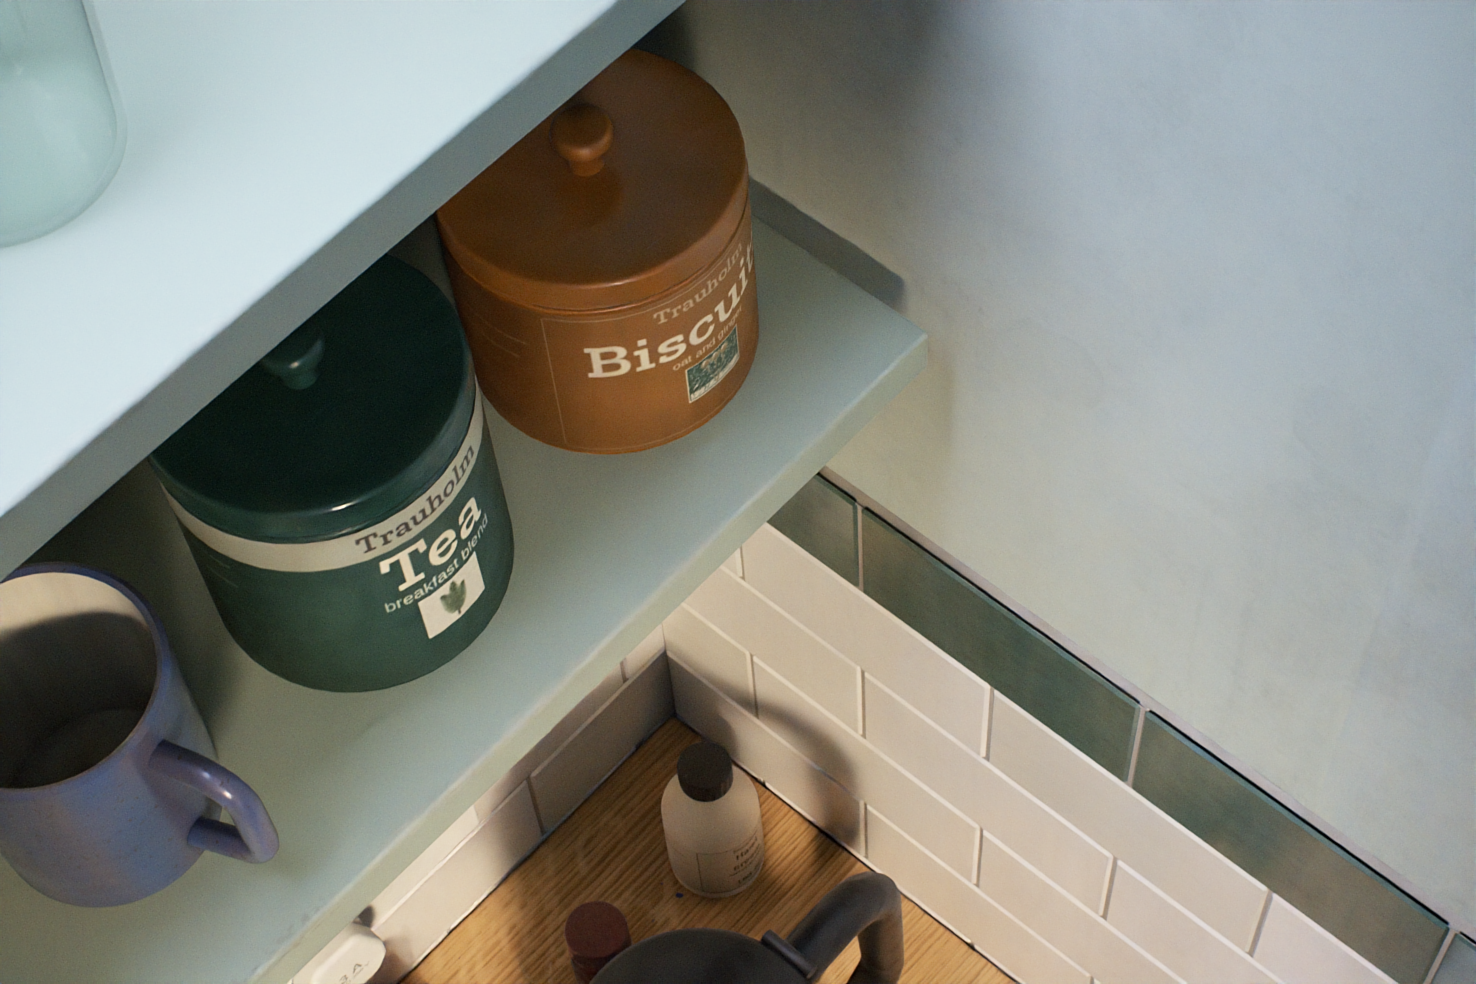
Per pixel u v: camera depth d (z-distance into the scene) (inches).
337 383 30.98
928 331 38.19
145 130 24.78
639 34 26.04
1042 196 33.47
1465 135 26.81
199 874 32.60
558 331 33.12
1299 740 38.74
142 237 24.07
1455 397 30.09
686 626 53.70
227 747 33.56
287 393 30.95
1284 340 31.81
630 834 56.67
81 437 22.89
